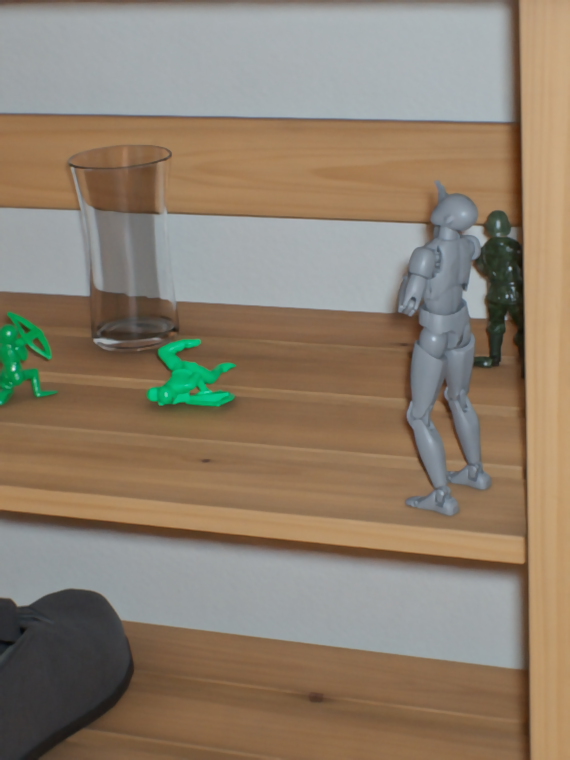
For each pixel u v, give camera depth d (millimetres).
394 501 831
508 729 1091
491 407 941
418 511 819
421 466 879
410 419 812
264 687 1145
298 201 1094
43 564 1287
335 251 1126
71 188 1146
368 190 1076
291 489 851
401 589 1191
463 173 1052
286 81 1100
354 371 1000
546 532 778
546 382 755
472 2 1044
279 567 1219
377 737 1079
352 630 1215
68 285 1202
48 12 1140
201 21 1106
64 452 912
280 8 1086
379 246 1115
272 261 1144
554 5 701
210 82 1118
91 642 1115
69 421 953
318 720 1102
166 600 1260
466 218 775
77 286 1200
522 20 707
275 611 1232
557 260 735
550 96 714
